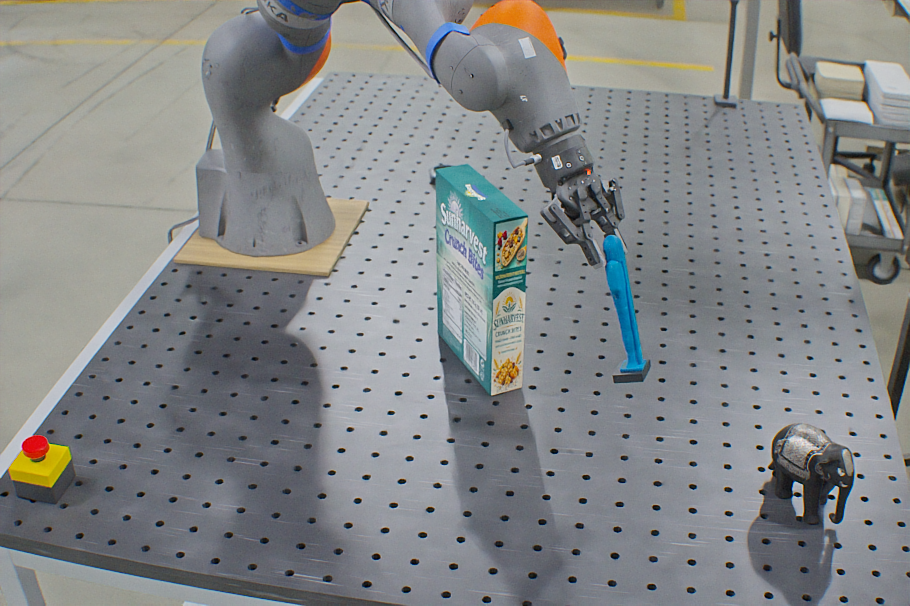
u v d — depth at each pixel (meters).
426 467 1.533
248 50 1.883
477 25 1.428
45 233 4.034
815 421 1.613
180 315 1.888
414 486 1.497
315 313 1.894
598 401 1.668
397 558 1.372
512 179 2.377
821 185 2.367
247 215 2.037
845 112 3.484
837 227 2.186
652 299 1.934
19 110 5.242
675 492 1.479
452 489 1.491
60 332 3.417
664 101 2.814
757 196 2.311
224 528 1.416
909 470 2.791
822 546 1.371
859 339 1.813
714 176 2.400
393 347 1.801
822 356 1.769
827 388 1.688
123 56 5.950
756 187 2.352
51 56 6.022
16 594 1.469
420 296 1.944
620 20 6.470
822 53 6.024
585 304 1.919
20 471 1.425
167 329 1.848
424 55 1.454
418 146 2.539
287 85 1.953
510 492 1.490
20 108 5.268
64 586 2.431
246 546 1.387
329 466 1.534
